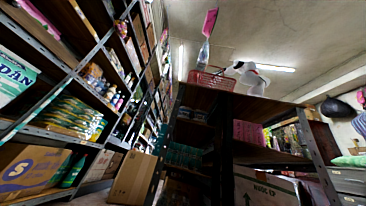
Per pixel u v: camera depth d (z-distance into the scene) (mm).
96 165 1610
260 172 736
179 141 1336
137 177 1563
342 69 2595
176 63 3349
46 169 1048
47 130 931
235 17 2191
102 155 1666
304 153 2733
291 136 3067
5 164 849
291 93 3384
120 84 1754
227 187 594
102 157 1678
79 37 1193
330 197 610
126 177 1519
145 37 2060
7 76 747
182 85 879
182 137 1140
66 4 965
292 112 878
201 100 1013
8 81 755
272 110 913
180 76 3725
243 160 1129
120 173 1508
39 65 1035
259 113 984
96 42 1186
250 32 2336
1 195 874
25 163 916
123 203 1439
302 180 2694
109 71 1539
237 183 710
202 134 901
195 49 2848
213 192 583
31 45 769
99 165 1666
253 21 2194
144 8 1847
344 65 2554
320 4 1945
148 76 2489
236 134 854
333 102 2673
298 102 3280
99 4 1201
